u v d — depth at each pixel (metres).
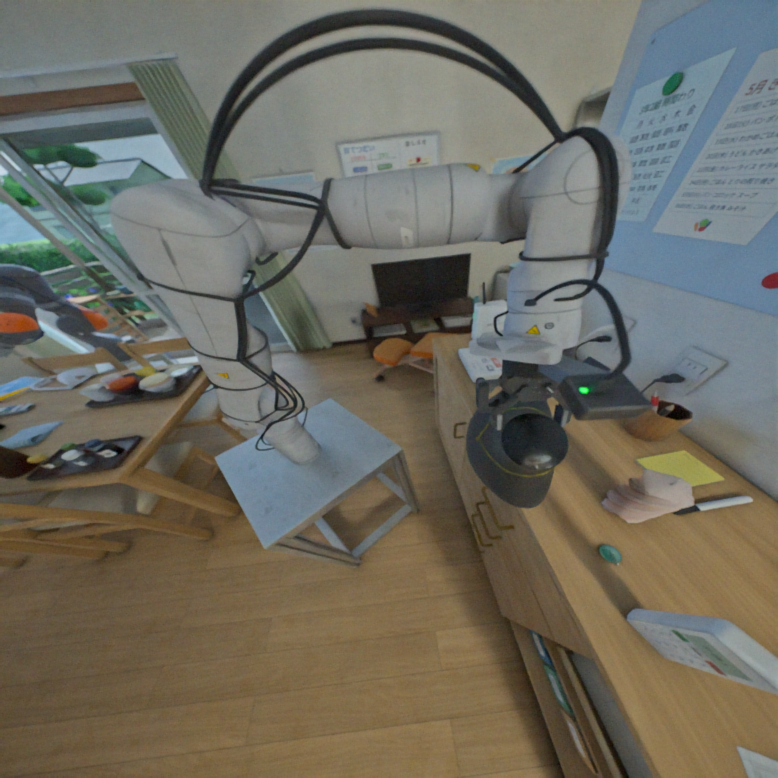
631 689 0.311
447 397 1.081
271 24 1.243
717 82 0.423
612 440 0.599
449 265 2.053
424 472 1.461
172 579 1.144
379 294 2.190
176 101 1.331
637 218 0.592
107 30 1.212
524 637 0.841
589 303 0.792
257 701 0.836
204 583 1.120
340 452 0.739
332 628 0.962
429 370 2.060
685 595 0.373
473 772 0.699
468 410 0.740
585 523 0.462
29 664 0.960
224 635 0.975
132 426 1.024
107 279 3.774
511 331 0.277
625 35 1.377
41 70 1.228
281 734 0.779
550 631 0.480
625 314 0.681
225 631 0.984
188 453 1.266
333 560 0.872
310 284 2.276
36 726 0.837
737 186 0.426
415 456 1.555
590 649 0.348
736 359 0.479
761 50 0.374
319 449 0.734
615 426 0.631
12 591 1.165
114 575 1.179
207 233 0.197
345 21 0.109
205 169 0.185
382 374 2.305
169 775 0.740
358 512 1.310
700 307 0.517
